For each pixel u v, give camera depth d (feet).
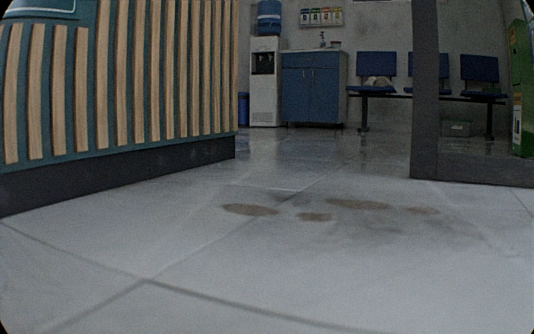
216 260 1.818
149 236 2.128
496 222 2.329
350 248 1.979
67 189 2.863
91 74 2.934
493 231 2.149
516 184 3.413
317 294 1.479
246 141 7.993
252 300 1.431
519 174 3.385
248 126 13.882
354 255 1.881
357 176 4.070
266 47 12.784
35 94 2.387
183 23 3.928
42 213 2.481
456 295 1.393
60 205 2.726
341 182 3.745
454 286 1.475
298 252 1.932
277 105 13.099
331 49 11.846
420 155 3.818
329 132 11.095
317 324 1.266
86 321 1.196
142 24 3.354
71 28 2.649
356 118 13.209
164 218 2.491
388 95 11.628
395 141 8.518
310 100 12.408
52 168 2.706
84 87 2.828
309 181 3.780
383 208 2.769
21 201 2.433
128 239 2.063
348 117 13.322
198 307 1.371
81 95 2.810
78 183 2.970
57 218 2.385
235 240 2.103
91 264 1.688
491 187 3.478
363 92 11.595
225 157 5.201
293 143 7.648
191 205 2.839
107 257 1.787
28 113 2.356
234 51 4.991
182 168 4.329
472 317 1.205
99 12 2.851
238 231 2.258
